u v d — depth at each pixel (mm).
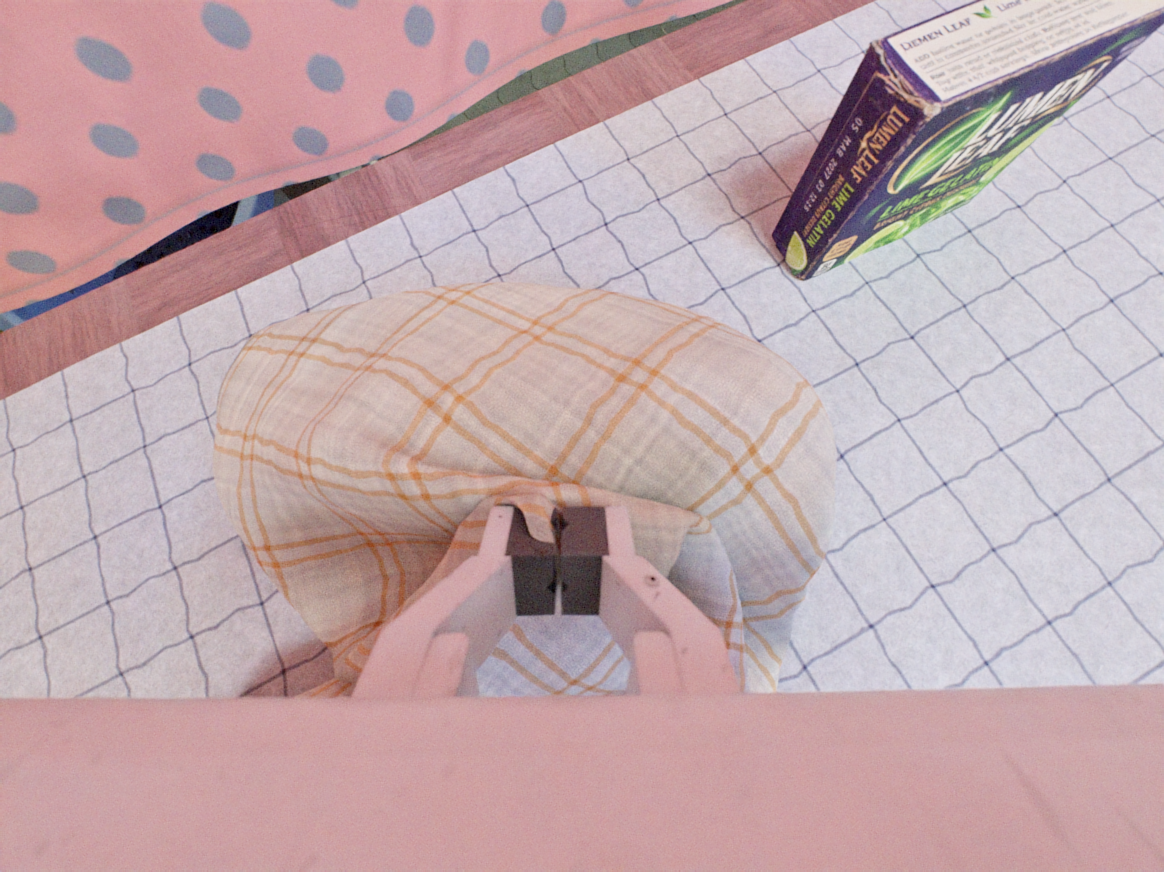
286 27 147
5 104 137
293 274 182
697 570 118
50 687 143
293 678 141
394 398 109
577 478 107
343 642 136
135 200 177
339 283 180
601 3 199
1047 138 184
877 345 162
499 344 123
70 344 182
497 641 81
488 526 84
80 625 148
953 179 142
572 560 79
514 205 186
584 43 212
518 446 106
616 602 77
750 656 133
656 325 124
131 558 153
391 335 133
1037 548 142
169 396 169
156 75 148
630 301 137
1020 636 135
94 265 186
